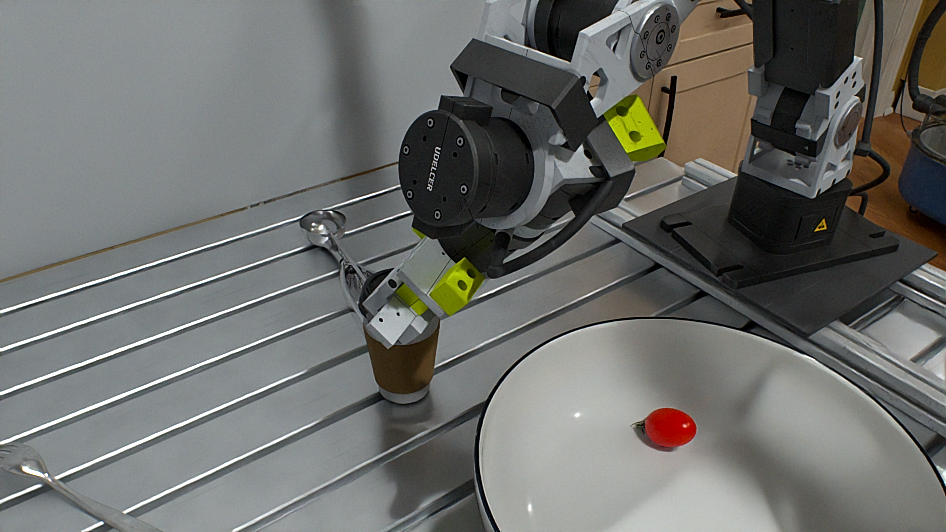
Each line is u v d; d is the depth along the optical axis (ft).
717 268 2.432
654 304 2.520
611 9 1.361
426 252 1.678
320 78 2.921
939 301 2.496
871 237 2.631
